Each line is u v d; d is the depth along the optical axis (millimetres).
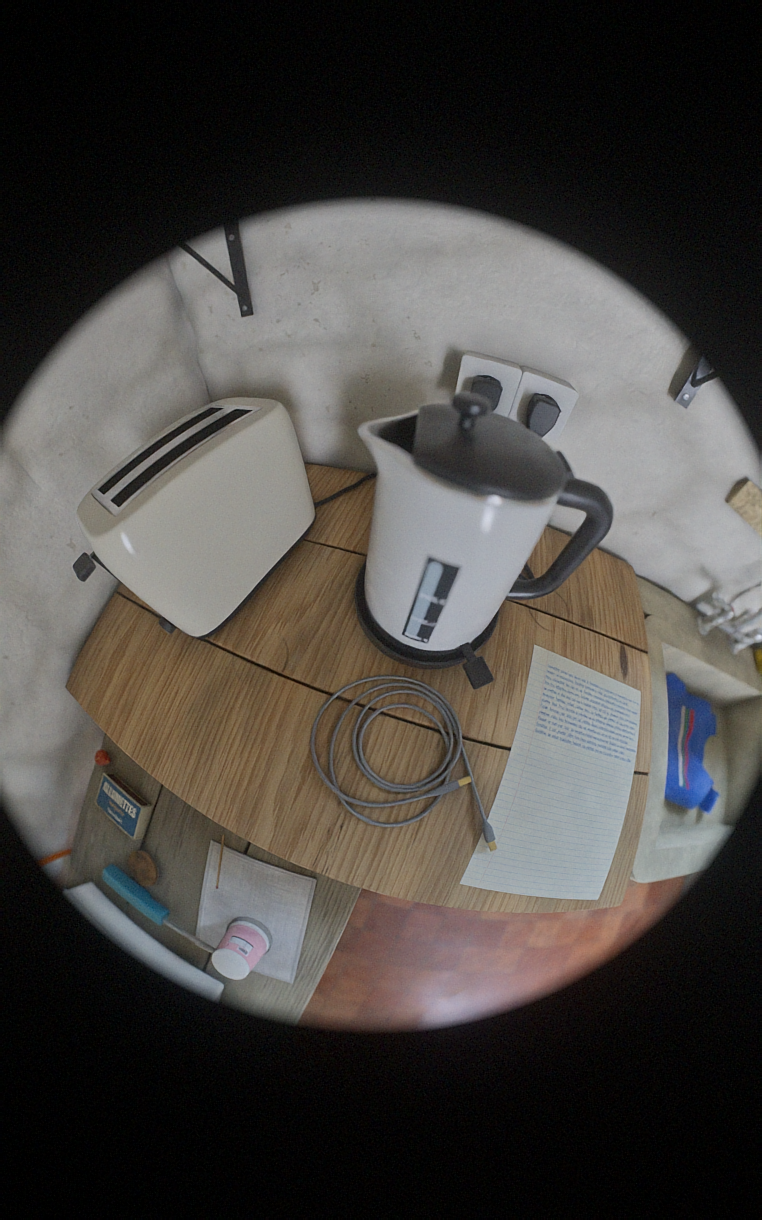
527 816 217
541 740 254
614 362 161
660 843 198
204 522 209
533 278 124
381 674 292
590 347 162
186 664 290
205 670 288
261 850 270
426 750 255
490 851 202
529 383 210
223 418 219
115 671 278
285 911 226
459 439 124
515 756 248
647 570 381
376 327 239
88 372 154
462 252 126
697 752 331
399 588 209
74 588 272
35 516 177
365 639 310
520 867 190
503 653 303
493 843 200
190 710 265
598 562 376
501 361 212
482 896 178
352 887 252
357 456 450
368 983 509
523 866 190
